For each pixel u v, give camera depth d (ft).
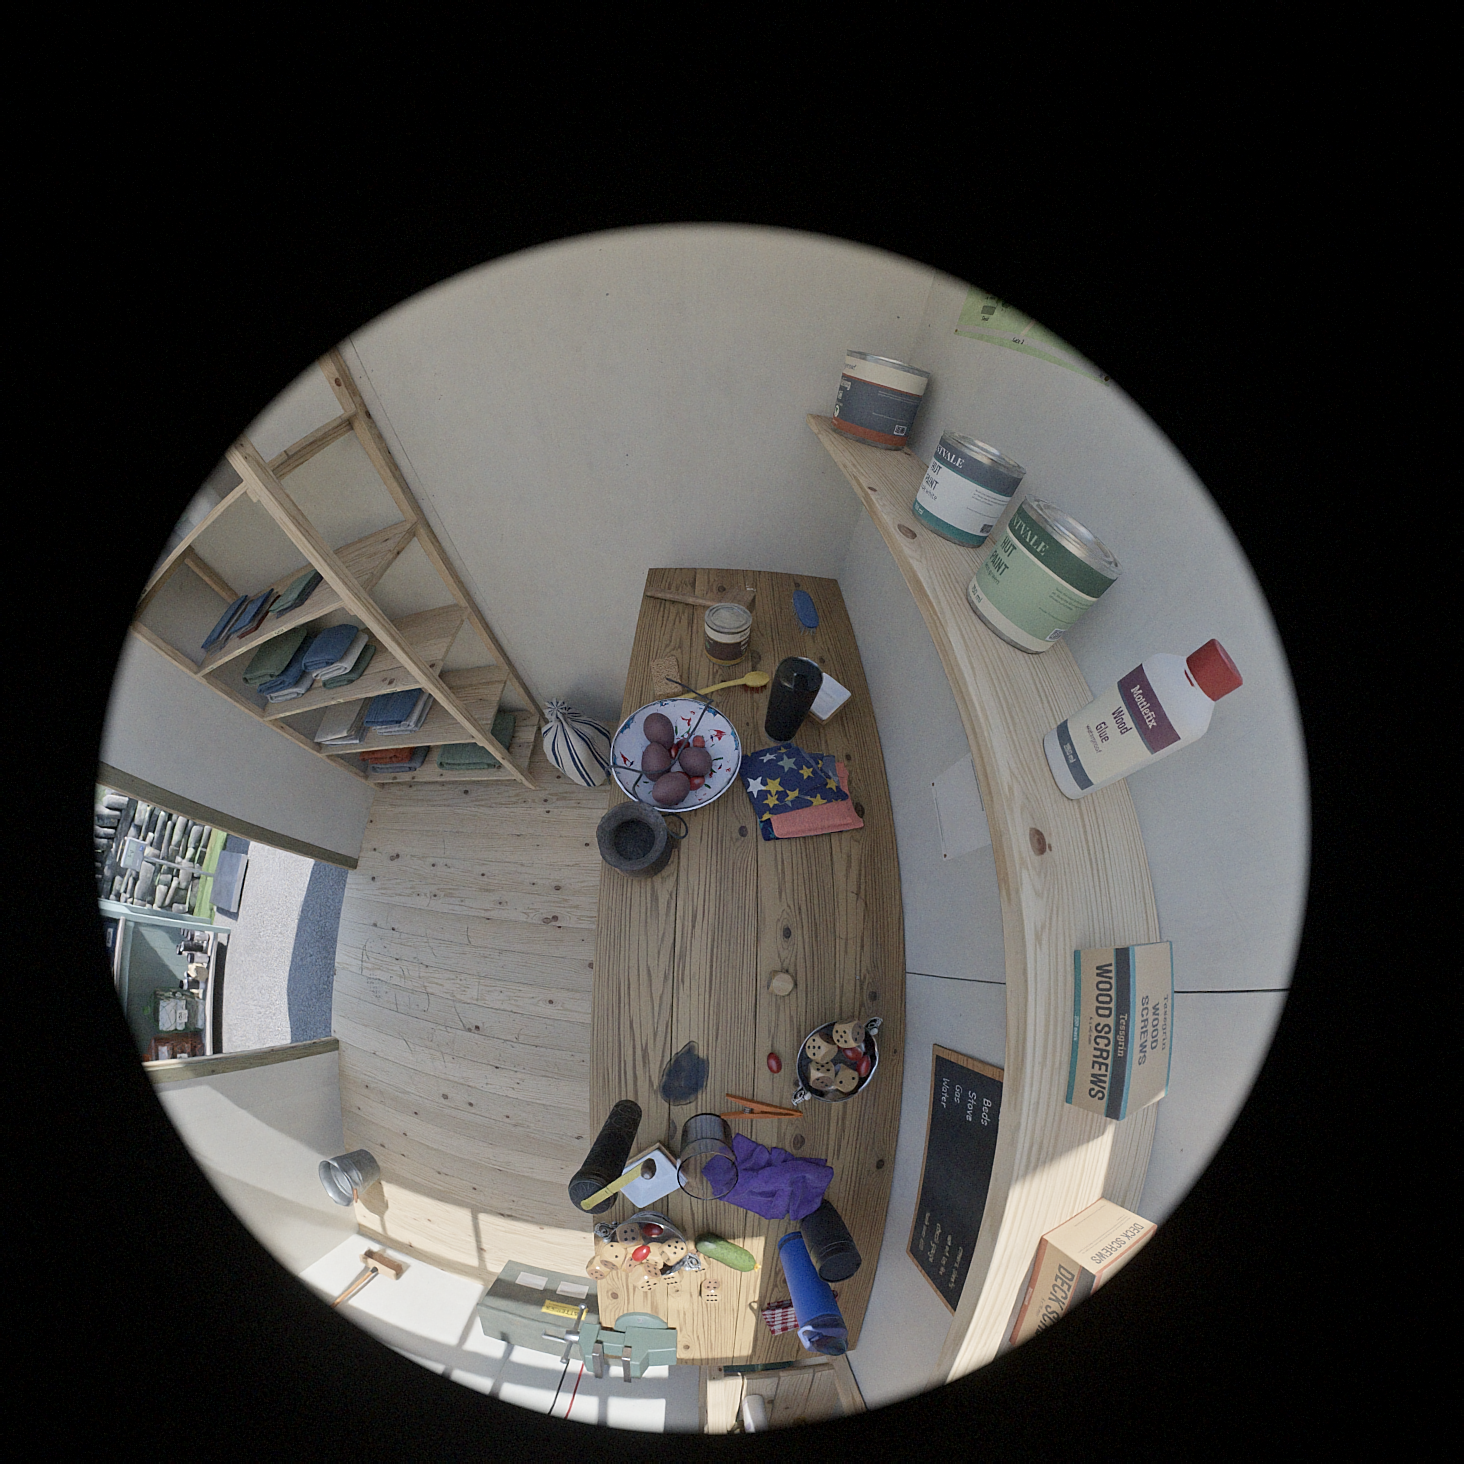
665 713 2.341
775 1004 1.958
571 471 2.081
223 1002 3.908
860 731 2.525
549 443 1.813
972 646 0.799
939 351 0.818
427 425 1.394
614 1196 0.980
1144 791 0.627
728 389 1.494
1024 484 0.798
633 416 1.686
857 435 1.350
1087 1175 0.365
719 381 1.438
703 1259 1.322
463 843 5.258
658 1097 1.780
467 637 3.831
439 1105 3.932
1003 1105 0.504
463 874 5.099
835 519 2.479
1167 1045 0.332
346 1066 3.944
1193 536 0.284
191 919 3.891
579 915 4.953
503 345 1.001
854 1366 0.888
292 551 1.917
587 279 0.689
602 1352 0.874
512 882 5.079
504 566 2.928
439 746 5.319
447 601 3.224
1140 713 0.408
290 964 4.421
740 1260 1.302
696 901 2.145
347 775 4.813
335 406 0.912
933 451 1.261
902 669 2.124
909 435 1.410
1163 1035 0.341
